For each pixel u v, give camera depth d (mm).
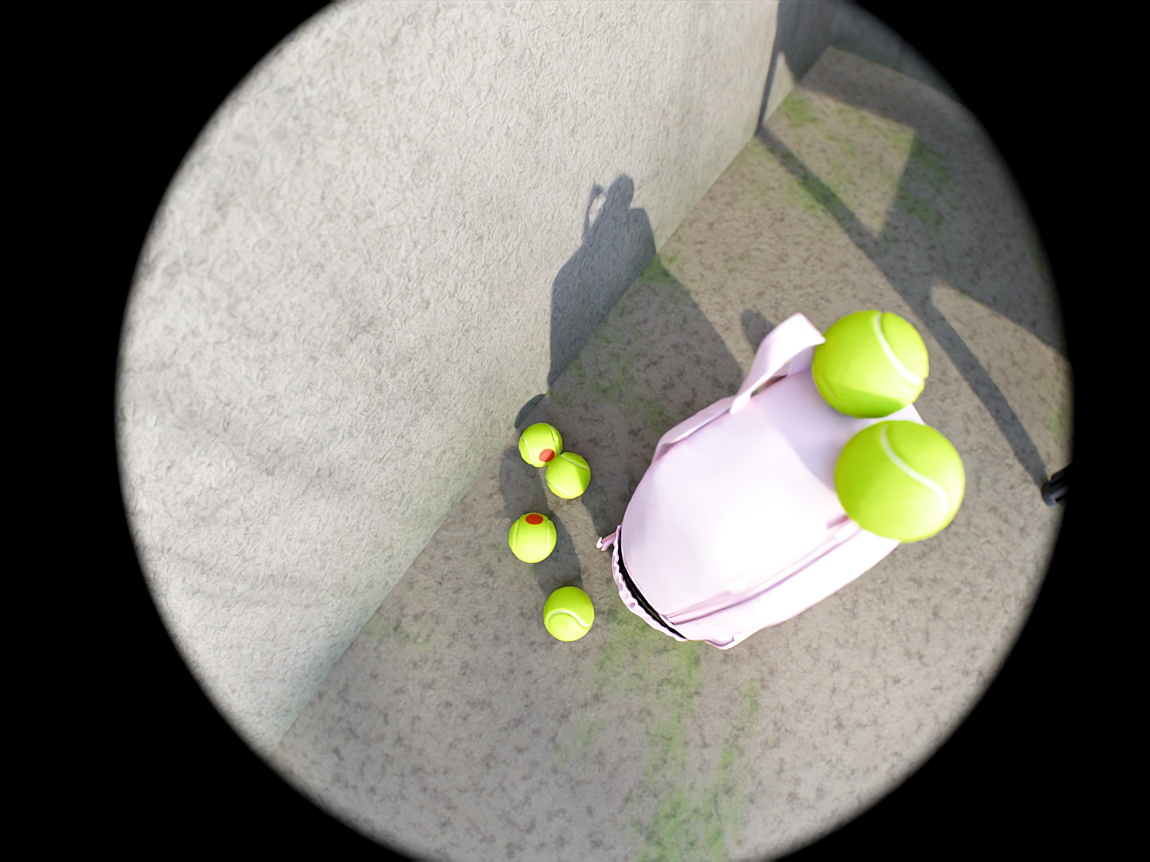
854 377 228
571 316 661
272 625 410
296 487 362
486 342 507
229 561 328
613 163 541
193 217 197
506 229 436
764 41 745
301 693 513
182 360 230
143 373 208
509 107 353
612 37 407
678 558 301
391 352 387
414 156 303
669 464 293
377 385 392
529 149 402
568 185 486
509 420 659
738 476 267
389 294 352
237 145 198
